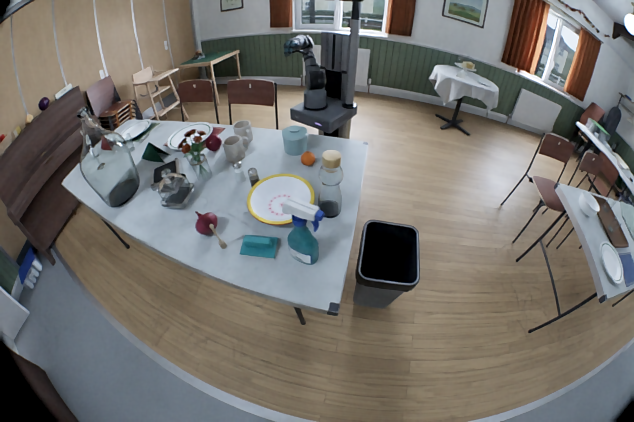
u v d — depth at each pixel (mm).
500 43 2409
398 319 1099
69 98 1059
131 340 758
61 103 969
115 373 534
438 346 957
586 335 686
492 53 2557
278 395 753
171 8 2301
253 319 1058
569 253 1306
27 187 592
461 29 2478
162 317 945
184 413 539
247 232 653
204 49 3354
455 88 2191
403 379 833
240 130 944
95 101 1507
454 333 1004
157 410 483
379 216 1660
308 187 745
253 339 972
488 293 1171
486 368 799
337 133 1547
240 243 622
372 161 2146
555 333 824
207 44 3282
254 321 1050
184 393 637
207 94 1600
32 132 657
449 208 1736
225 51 3068
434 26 2567
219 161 899
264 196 746
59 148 966
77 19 859
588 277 1069
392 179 1970
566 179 2152
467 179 2021
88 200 655
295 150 924
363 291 964
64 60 946
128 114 1874
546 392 511
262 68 3511
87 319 703
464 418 587
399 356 935
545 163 2390
